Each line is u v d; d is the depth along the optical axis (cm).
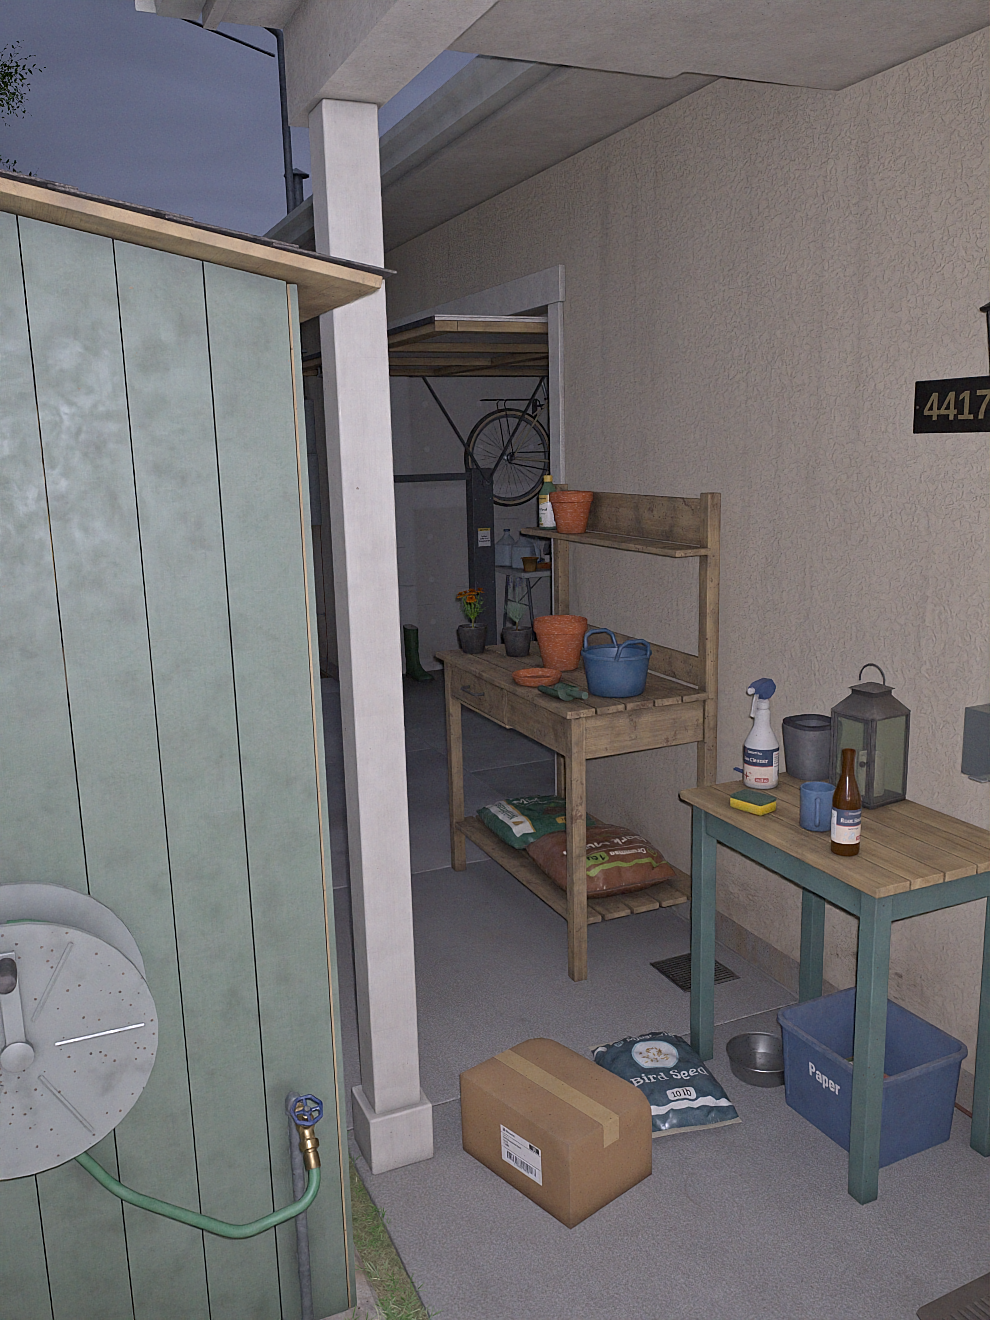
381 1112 246.4
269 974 189.2
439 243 509.5
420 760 566.2
